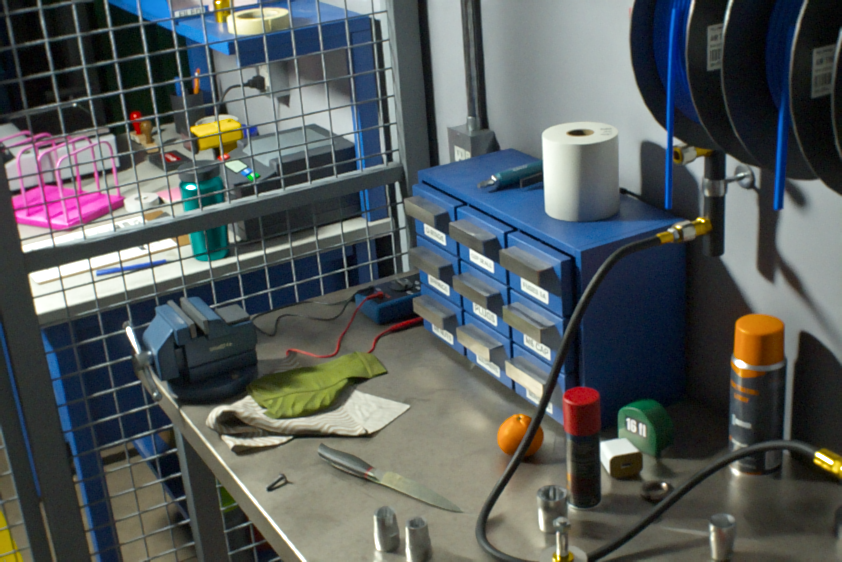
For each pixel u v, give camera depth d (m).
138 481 3.326
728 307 1.605
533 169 1.794
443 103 2.148
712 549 1.373
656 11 1.138
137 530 3.109
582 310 1.450
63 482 2.061
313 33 2.223
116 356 2.311
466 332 1.783
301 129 2.506
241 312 1.857
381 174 2.191
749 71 1.057
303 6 2.404
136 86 5.169
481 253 1.675
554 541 1.434
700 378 1.697
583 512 1.483
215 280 2.269
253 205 2.087
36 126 2.867
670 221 1.607
